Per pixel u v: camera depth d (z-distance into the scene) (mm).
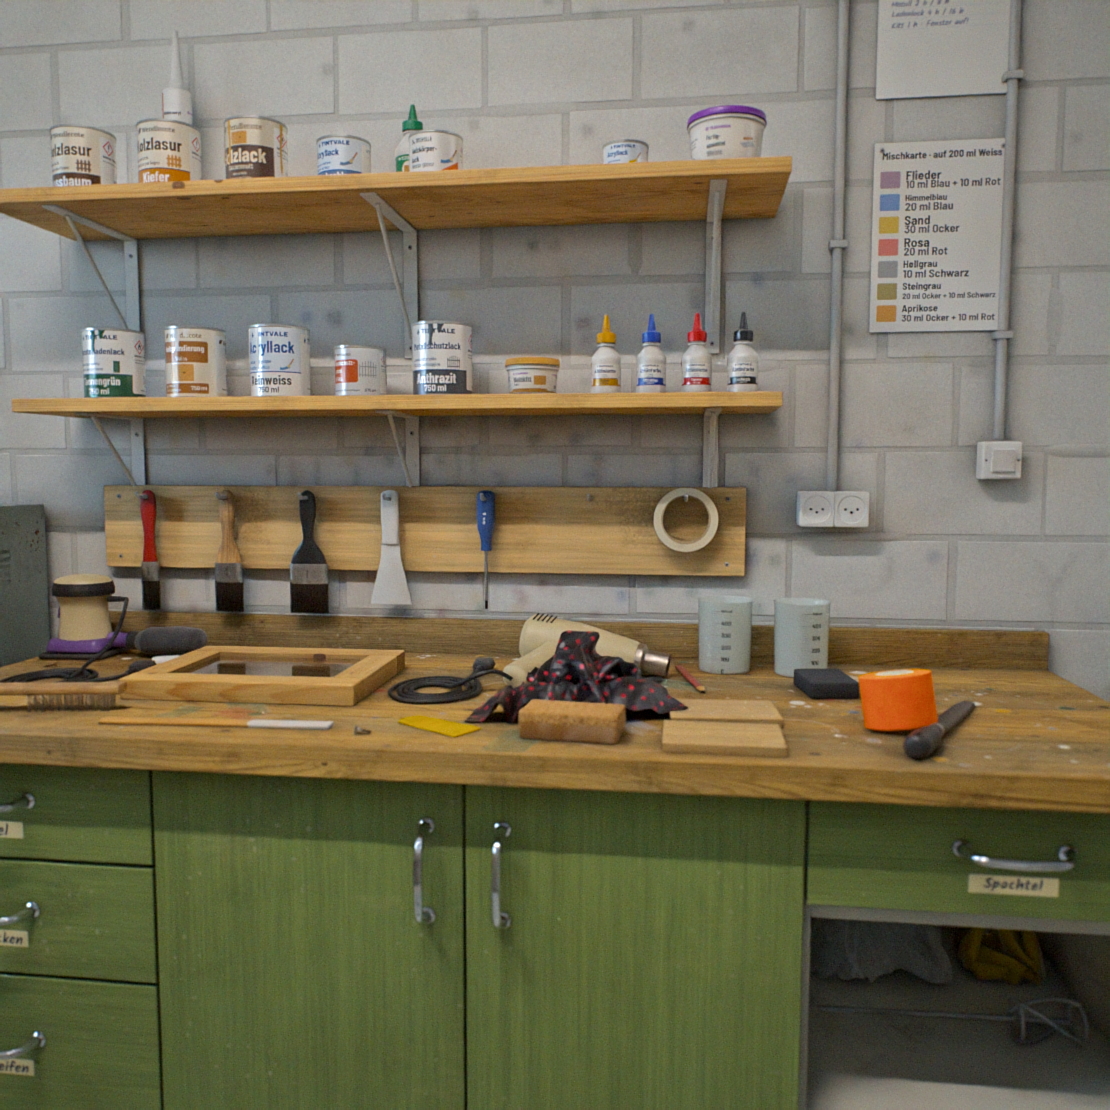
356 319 1687
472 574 1697
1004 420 1557
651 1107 1142
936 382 1567
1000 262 1524
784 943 1104
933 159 1534
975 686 1435
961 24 1513
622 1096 1146
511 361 1522
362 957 1176
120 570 1786
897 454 1584
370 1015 1181
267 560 1723
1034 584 1572
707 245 1591
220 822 1186
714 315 1573
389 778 1114
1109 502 1546
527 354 1652
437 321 1516
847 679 1367
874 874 1084
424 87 1638
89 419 1770
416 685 1409
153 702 1329
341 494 1695
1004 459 1520
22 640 1719
